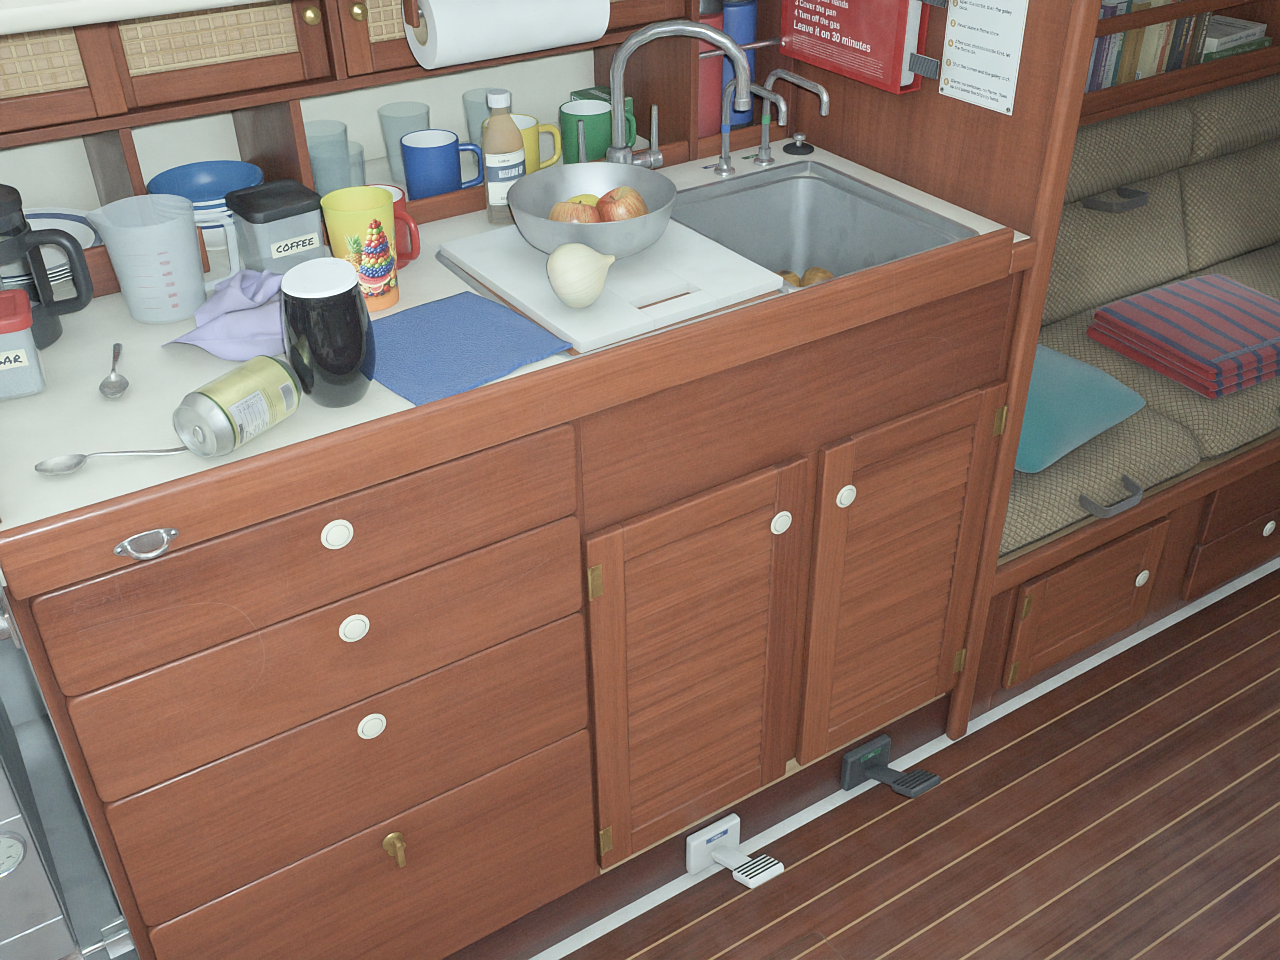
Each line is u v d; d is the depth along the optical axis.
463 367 1.333
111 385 1.307
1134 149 2.439
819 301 1.438
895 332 1.563
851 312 1.476
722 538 1.551
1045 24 1.504
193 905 1.346
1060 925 1.801
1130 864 1.890
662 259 1.542
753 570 1.607
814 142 1.933
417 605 1.321
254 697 1.261
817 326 1.455
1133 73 2.459
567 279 1.383
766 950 1.770
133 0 1.094
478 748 1.476
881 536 1.730
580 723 1.556
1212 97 2.566
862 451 1.611
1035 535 1.979
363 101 1.851
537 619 1.429
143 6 1.102
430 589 1.321
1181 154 2.520
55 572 1.081
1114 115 2.425
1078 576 2.076
